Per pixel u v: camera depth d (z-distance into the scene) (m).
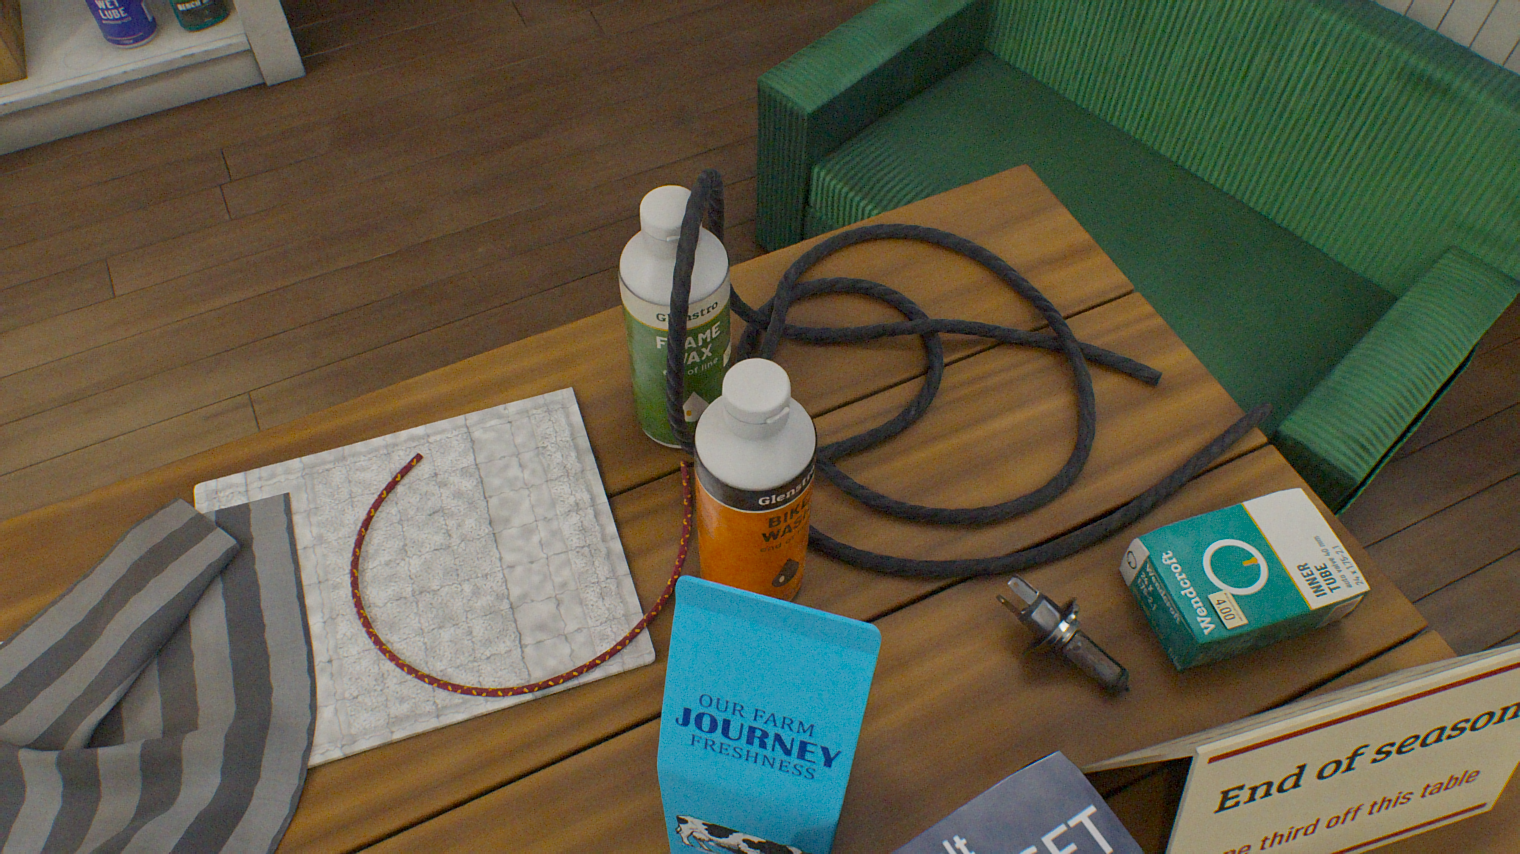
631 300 0.679
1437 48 1.351
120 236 1.883
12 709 0.683
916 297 0.869
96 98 1.987
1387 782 0.597
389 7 2.223
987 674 0.700
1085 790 0.471
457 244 1.877
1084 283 0.877
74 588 0.728
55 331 1.771
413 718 0.678
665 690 0.477
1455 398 1.715
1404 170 1.432
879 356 0.837
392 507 0.759
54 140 2.010
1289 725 0.533
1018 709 0.688
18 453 1.646
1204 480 0.779
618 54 2.148
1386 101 1.400
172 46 1.998
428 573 0.732
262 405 1.695
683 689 0.474
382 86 2.094
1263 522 0.710
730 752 0.486
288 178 1.961
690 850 0.594
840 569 0.740
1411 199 1.449
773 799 0.494
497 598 0.722
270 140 2.013
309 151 1.997
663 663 0.703
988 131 1.684
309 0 2.234
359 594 0.719
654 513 0.762
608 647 0.704
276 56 2.054
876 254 0.893
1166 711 0.688
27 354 1.746
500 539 0.746
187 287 1.822
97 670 0.691
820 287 0.863
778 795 0.492
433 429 0.794
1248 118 1.551
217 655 0.698
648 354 0.710
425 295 1.816
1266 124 1.537
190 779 0.657
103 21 1.947
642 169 1.977
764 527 0.629
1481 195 1.381
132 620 0.702
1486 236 1.407
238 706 0.680
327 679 0.692
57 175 1.961
